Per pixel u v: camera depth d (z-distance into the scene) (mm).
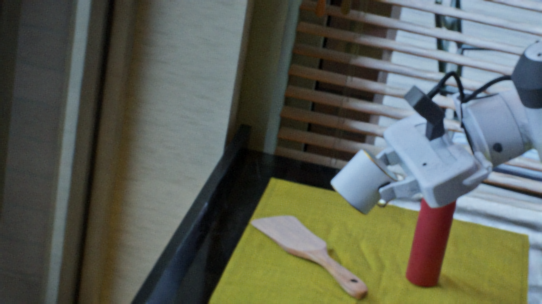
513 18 6911
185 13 2300
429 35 2422
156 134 2386
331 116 2545
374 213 2275
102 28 2267
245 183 2294
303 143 2663
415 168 1673
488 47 2419
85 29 2332
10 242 3017
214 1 2286
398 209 2308
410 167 1682
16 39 1699
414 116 1792
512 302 2067
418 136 1748
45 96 2880
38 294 3057
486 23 2401
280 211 2215
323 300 1963
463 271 2134
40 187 2959
